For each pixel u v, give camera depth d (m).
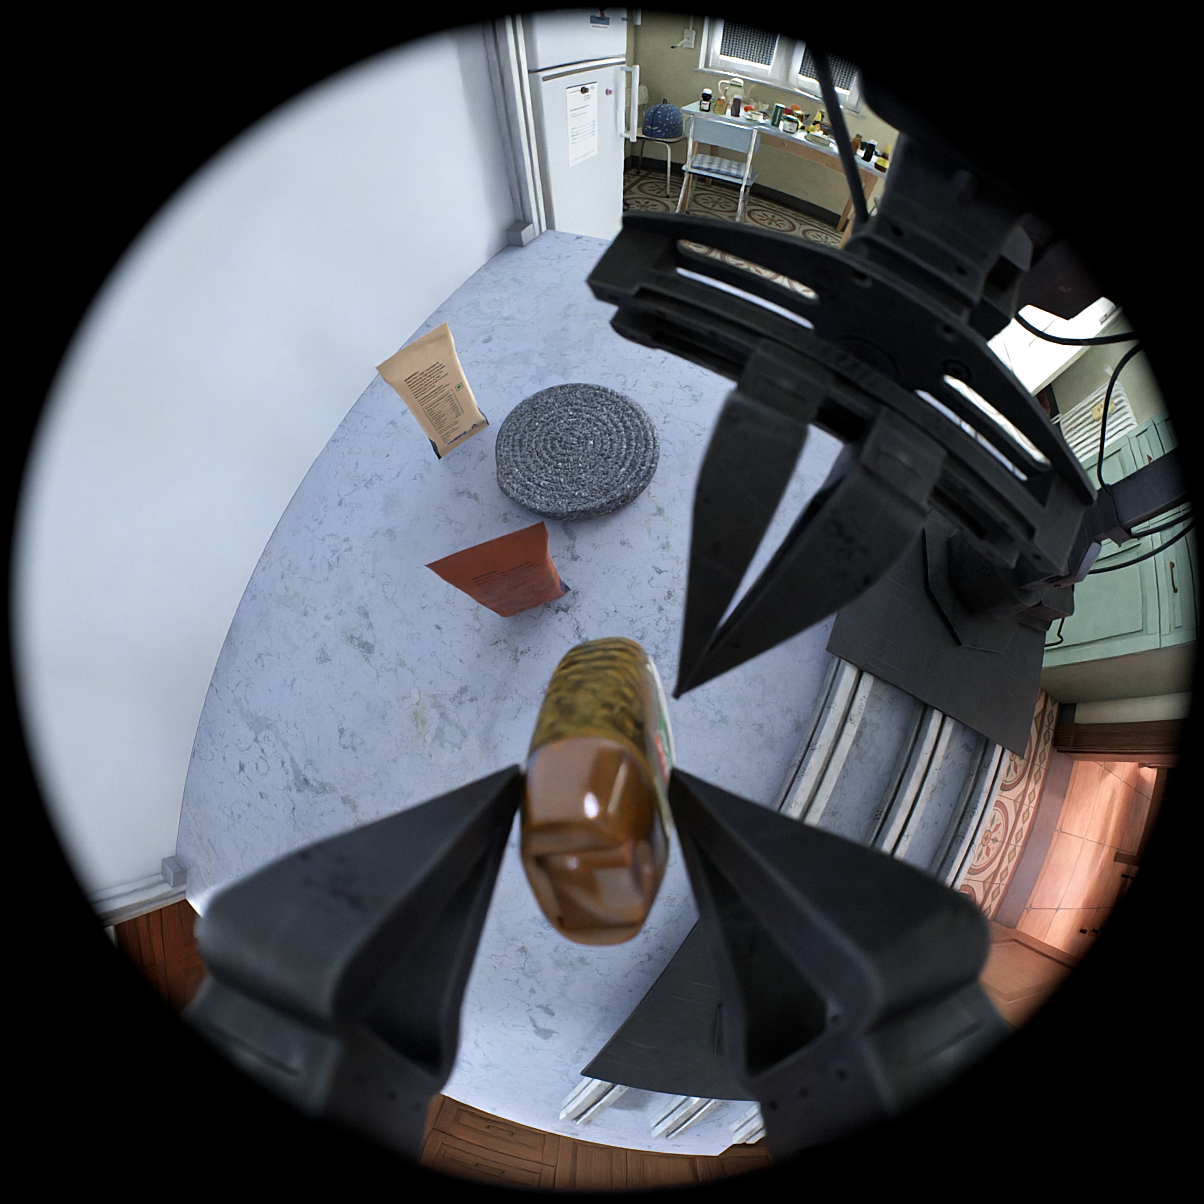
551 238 0.573
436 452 0.451
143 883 0.262
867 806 0.380
